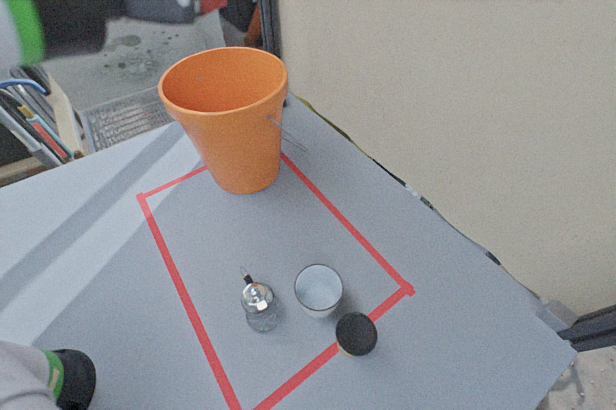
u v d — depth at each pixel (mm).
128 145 869
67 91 1298
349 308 569
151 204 731
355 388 487
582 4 342
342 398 479
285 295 586
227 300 581
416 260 628
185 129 582
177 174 793
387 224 685
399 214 702
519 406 470
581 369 1207
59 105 1892
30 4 197
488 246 633
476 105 507
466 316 556
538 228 517
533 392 481
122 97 1434
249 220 698
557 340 528
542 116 424
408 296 581
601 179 408
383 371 502
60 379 441
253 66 673
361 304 573
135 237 673
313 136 879
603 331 469
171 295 589
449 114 558
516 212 538
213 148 589
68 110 1859
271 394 484
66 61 1226
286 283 602
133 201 738
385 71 630
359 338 438
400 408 470
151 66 1417
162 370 507
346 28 672
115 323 557
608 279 463
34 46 214
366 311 565
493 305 567
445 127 580
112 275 617
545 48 388
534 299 573
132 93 1452
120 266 629
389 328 545
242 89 722
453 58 498
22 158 1575
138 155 842
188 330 547
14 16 193
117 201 739
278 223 691
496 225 586
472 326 544
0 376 322
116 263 633
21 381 329
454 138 576
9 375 328
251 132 568
